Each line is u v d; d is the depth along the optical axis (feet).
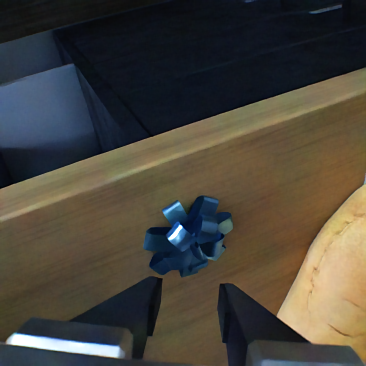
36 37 2.819
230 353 0.386
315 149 0.923
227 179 0.857
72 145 2.043
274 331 0.329
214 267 0.974
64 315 0.854
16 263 0.744
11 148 1.919
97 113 1.584
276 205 0.959
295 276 1.135
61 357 0.210
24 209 0.704
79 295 0.844
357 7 1.930
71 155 2.067
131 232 0.820
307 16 1.901
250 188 0.897
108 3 3.258
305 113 0.859
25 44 2.810
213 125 0.863
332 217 0.985
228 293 0.458
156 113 1.143
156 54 1.710
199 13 2.393
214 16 2.237
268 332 0.325
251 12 2.178
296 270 1.122
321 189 0.999
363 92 0.902
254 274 1.052
